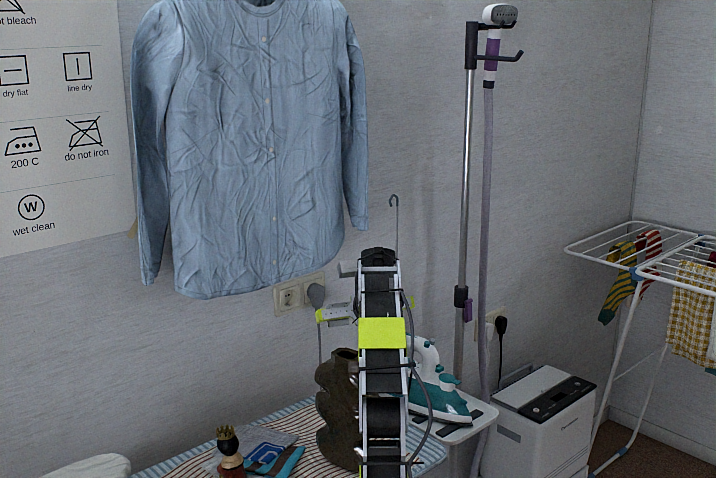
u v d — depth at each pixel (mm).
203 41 1278
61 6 1201
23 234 1247
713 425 2737
